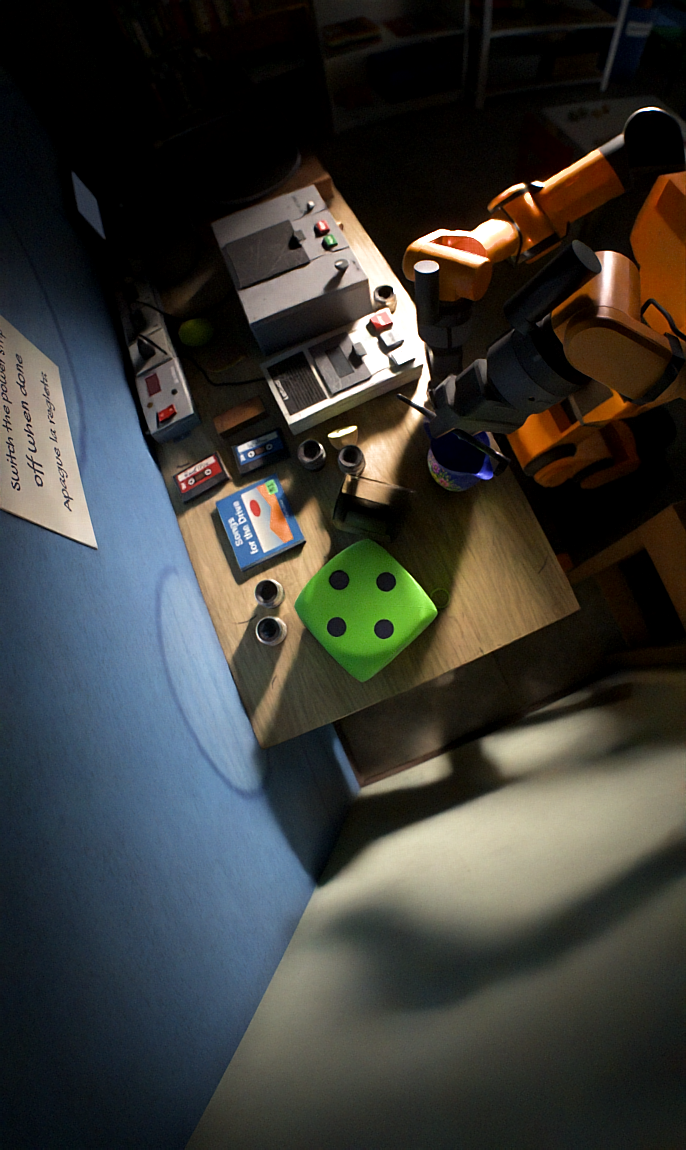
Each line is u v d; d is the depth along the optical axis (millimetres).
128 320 1004
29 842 298
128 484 785
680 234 598
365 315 981
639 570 1527
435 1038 309
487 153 2103
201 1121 268
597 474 1427
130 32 1334
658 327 775
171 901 419
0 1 581
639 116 587
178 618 772
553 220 760
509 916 457
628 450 1426
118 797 427
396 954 471
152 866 422
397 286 1006
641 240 685
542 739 1158
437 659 866
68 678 437
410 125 2189
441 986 380
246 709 882
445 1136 205
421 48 1999
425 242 680
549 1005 296
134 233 1080
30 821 309
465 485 843
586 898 422
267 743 868
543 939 388
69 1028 233
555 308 426
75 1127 183
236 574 927
